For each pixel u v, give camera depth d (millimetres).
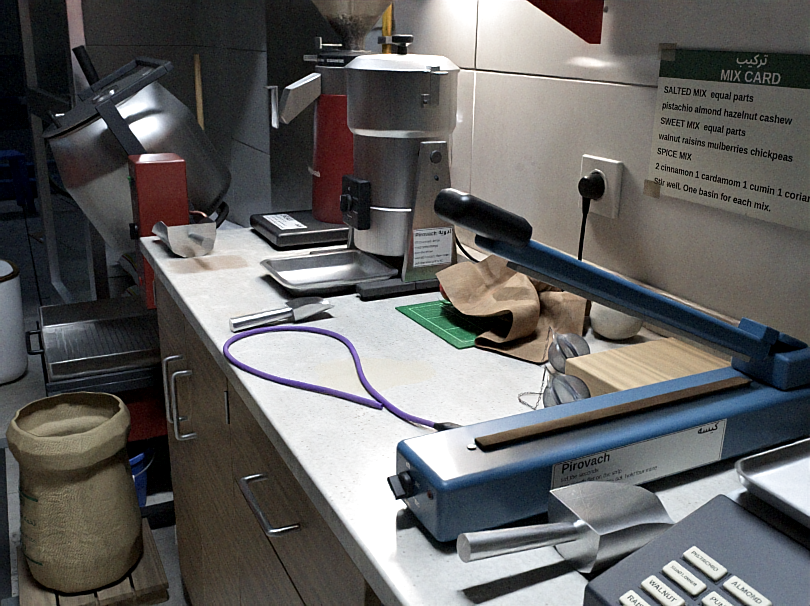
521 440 685
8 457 2481
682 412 742
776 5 897
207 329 1103
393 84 1194
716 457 756
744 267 984
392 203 1261
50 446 1659
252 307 1193
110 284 3621
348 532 668
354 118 1247
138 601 1835
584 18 1134
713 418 740
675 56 1036
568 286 660
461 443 680
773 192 928
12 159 5877
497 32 1398
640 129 1115
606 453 685
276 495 951
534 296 1065
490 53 1426
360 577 719
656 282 1125
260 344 1053
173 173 1766
